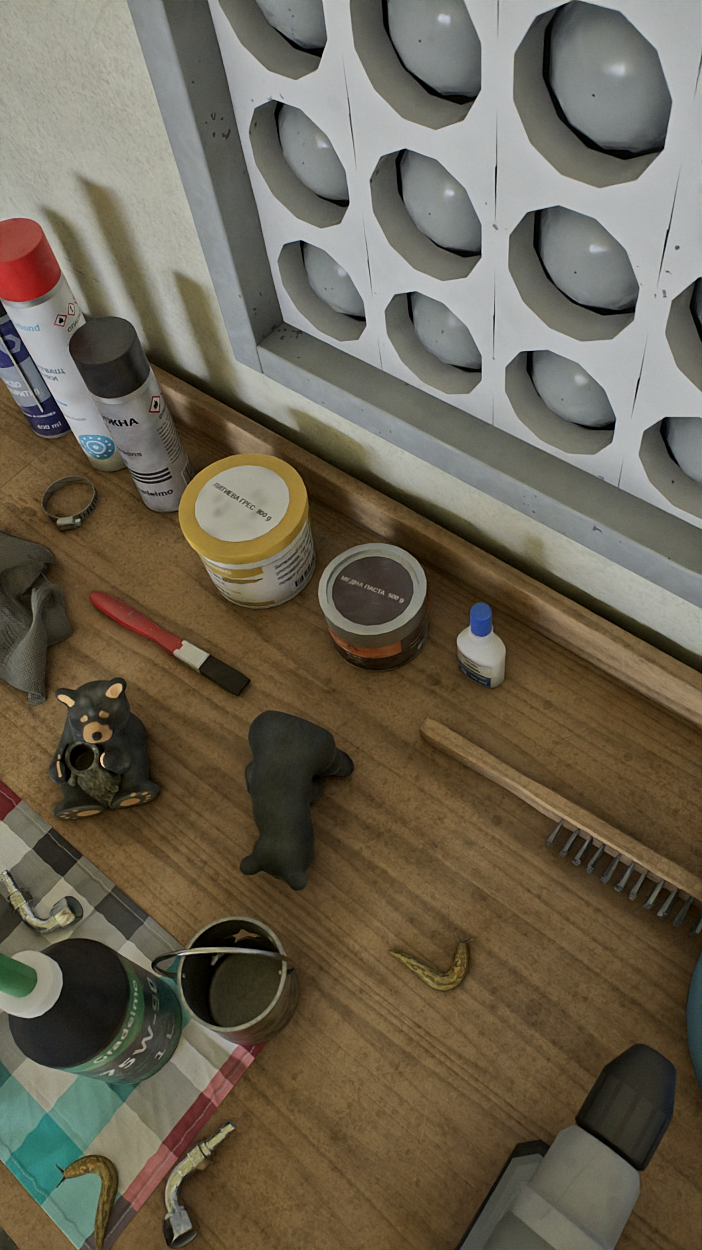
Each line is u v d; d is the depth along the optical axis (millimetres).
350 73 634
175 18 657
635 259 593
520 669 894
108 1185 697
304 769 782
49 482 1086
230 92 727
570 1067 713
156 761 885
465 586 940
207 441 1093
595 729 854
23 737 914
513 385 781
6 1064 757
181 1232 663
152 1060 711
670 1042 715
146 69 724
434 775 848
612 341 657
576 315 690
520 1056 721
